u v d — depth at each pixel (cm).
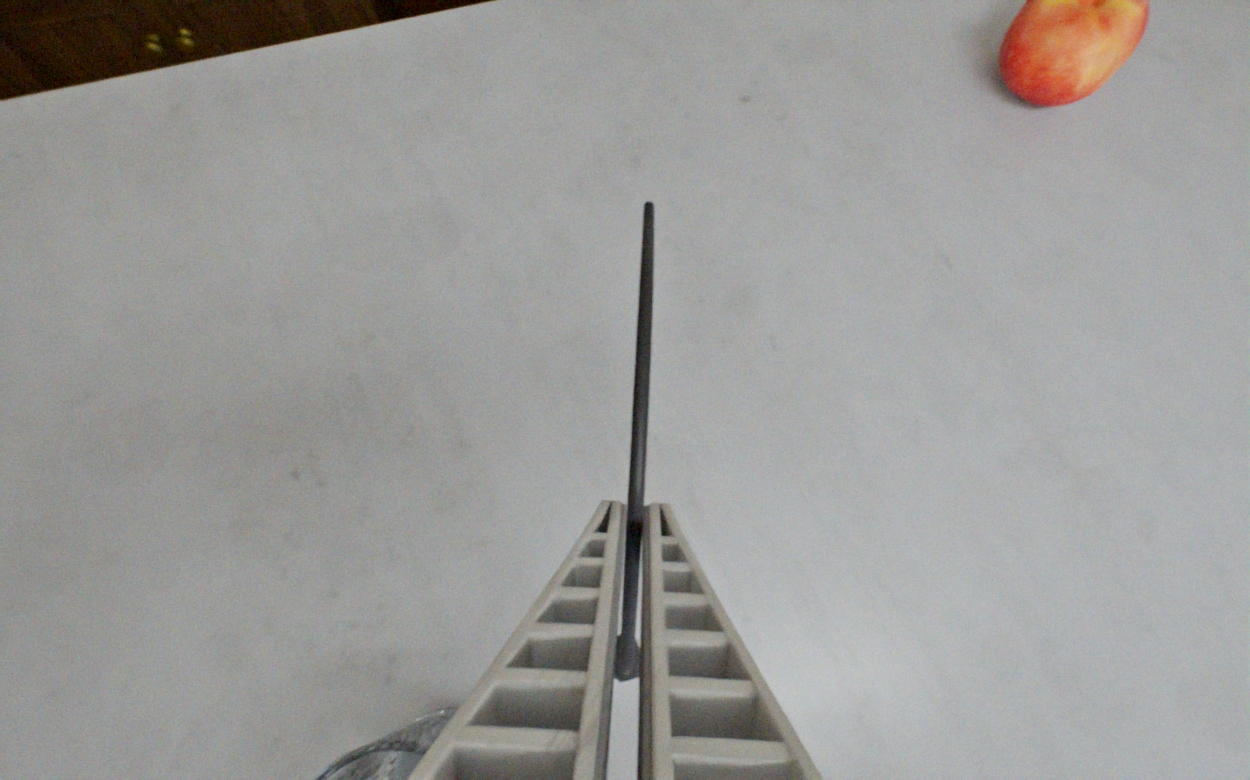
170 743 33.9
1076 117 47.3
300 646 35.4
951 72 48.2
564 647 7.9
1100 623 37.0
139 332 40.4
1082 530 38.5
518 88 46.6
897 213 44.5
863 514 38.4
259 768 33.6
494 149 45.1
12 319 40.4
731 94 47.0
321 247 42.5
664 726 6.3
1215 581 37.8
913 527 38.3
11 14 104.5
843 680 35.7
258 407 39.2
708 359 41.0
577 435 39.3
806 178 45.1
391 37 47.6
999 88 47.9
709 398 40.2
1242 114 47.8
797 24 49.1
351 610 36.0
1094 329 42.4
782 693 35.4
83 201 43.0
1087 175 45.9
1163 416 40.7
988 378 41.1
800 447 39.5
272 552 36.8
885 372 41.1
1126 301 43.0
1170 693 36.0
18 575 36.0
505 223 43.4
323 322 41.0
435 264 42.4
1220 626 37.1
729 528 37.9
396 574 36.6
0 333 40.1
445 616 36.1
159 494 37.6
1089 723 35.4
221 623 35.6
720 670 7.9
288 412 39.2
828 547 37.8
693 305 42.0
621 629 12.6
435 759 5.7
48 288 41.1
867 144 46.1
